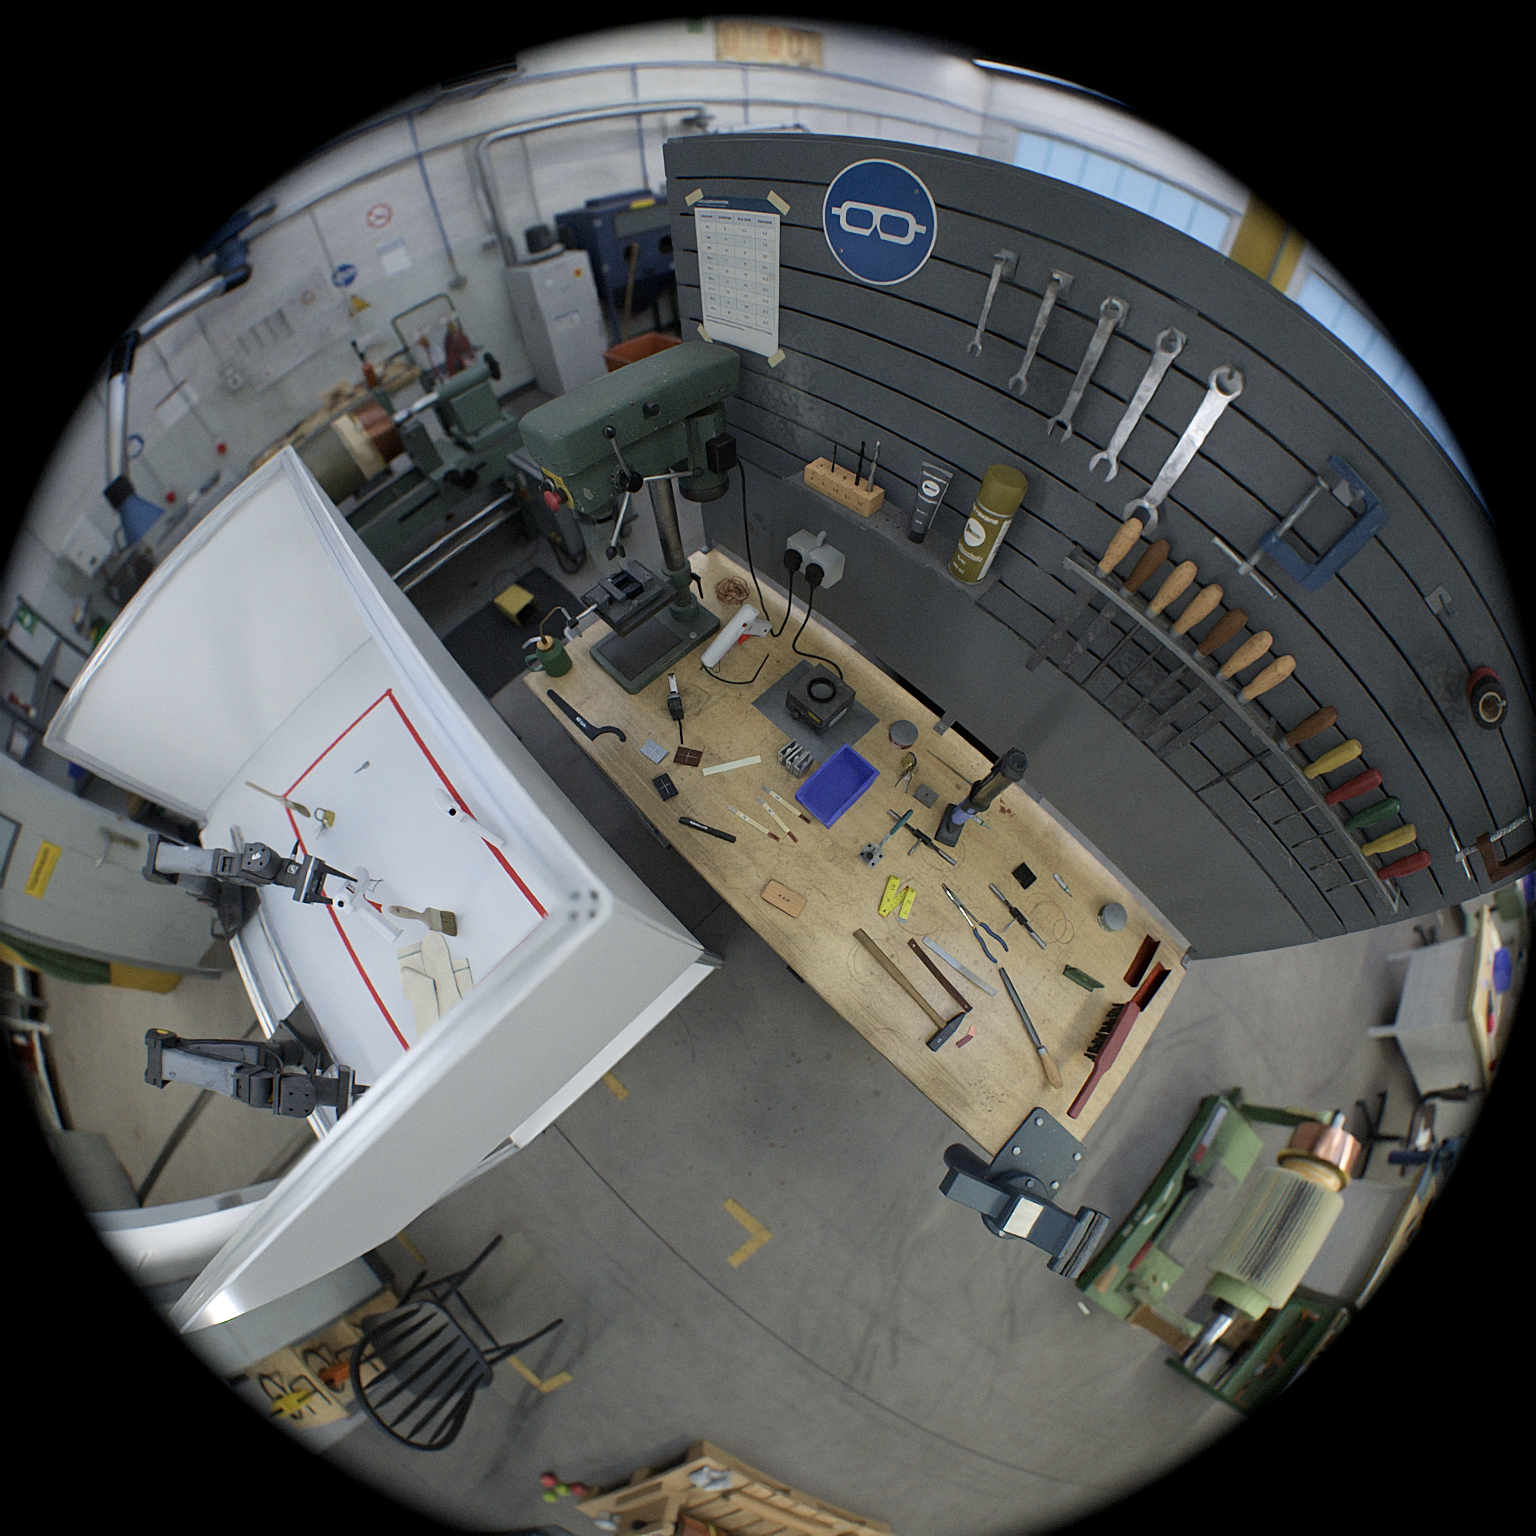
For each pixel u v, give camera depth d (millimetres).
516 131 1308
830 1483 965
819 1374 1229
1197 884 832
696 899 1908
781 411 833
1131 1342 1131
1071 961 996
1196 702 588
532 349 2932
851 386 687
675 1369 1240
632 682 1221
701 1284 1390
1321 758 450
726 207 506
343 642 1229
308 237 1169
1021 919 1013
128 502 1053
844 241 469
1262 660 486
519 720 2198
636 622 1063
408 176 1254
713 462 880
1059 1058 923
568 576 2514
